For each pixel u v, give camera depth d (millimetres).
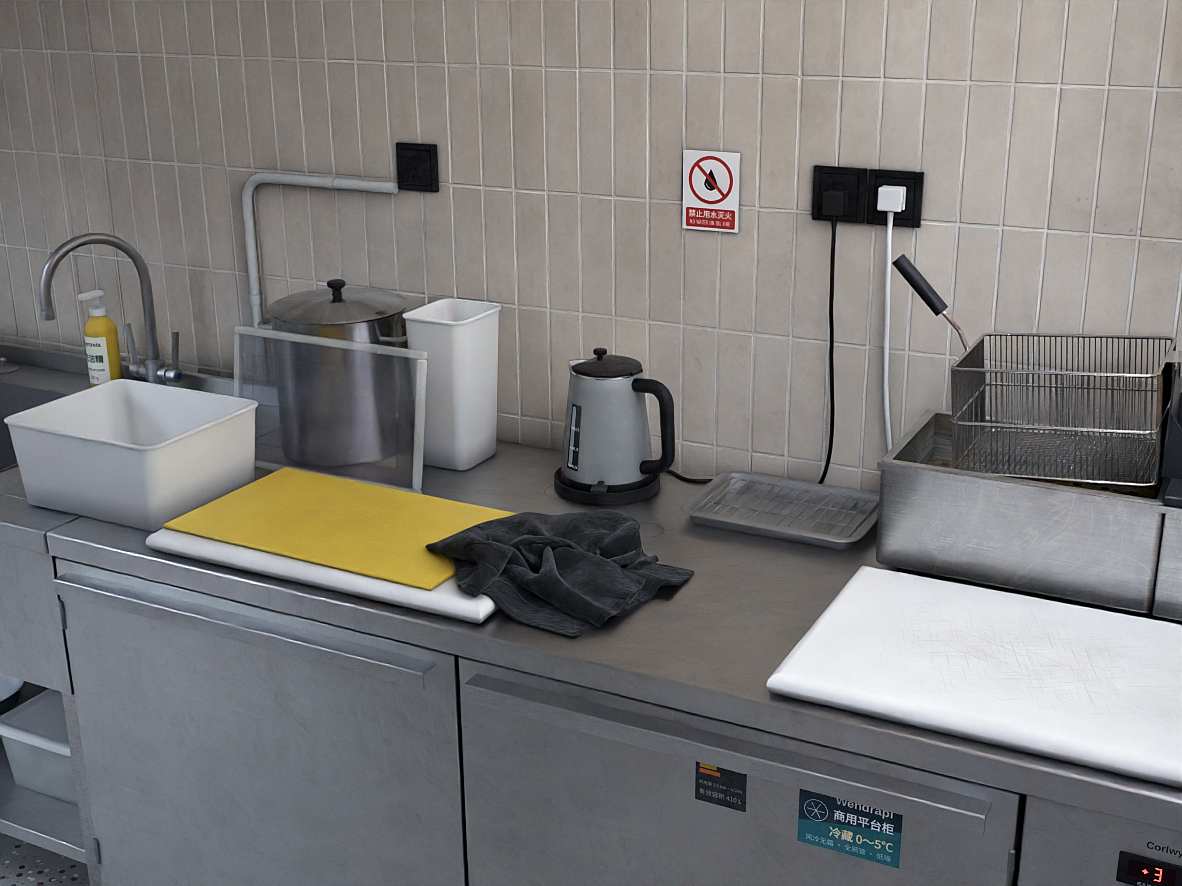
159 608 2170
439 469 2541
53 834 2583
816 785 1722
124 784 2392
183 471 2289
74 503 2338
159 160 2904
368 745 2100
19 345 3204
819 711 1731
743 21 2262
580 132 2451
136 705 2317
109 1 2842
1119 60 2028
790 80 2255
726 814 1839
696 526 2283
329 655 2034
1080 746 1602
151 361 2915
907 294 2271
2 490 2471
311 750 2159
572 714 1863
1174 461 1934
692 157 2364
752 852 1838
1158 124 2030
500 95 2500
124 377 3067
